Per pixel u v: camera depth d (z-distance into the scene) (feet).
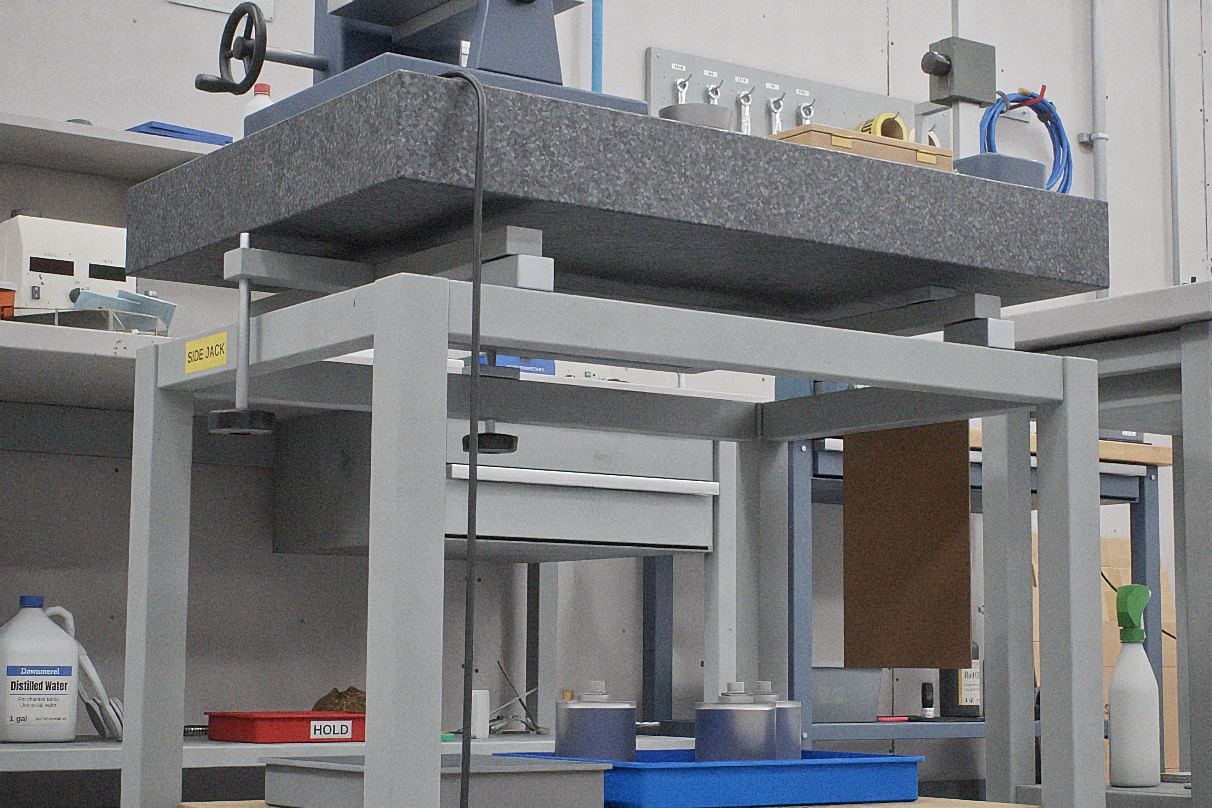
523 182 6.541
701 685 16.538
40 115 13.915
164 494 7.710
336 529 13.551
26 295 12.336
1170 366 9.280
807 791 7.728
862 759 7.855
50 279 12.427
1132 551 16.837
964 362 7.607
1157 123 20.197
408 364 6.289
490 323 6.485
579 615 15.952
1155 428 10.468
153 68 14.399
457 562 15.394
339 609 14.820
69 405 13.505
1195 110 20.530
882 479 9.002
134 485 7.784
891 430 8.980
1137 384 9.571
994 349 7.699
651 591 15.984
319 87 6.897
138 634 7.655
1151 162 20.097
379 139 6.392
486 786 6.966
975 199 7.643
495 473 12.717
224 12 14.739
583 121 6.691
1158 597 16.757
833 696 15.266
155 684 7.624
